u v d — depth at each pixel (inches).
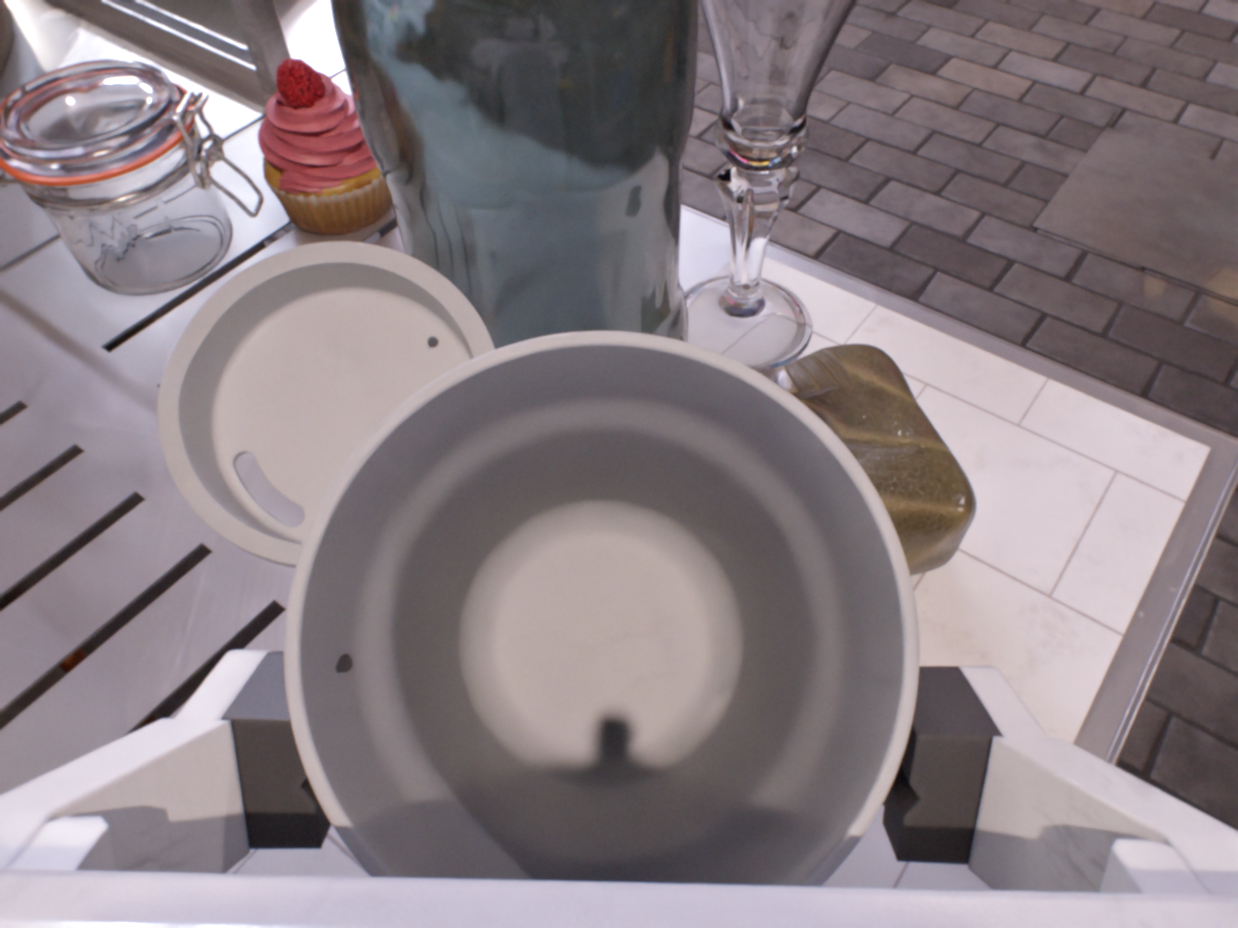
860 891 2.66
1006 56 85.72
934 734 3.92
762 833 4.58
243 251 17.82
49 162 14.64
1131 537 13.20
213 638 12.66
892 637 4.06
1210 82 82.01
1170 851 3.20
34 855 3.08
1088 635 12.27
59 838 3.15
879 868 10.55
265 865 10.76
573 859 4.86
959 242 69.38
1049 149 76.37
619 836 5.39
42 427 15.15
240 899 2.55
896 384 13.06
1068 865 3.66
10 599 21.94
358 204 17.59
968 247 68.98
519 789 6.17
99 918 2.46
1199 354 61.50
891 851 10.66
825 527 4.73
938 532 11.84
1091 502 13.59
